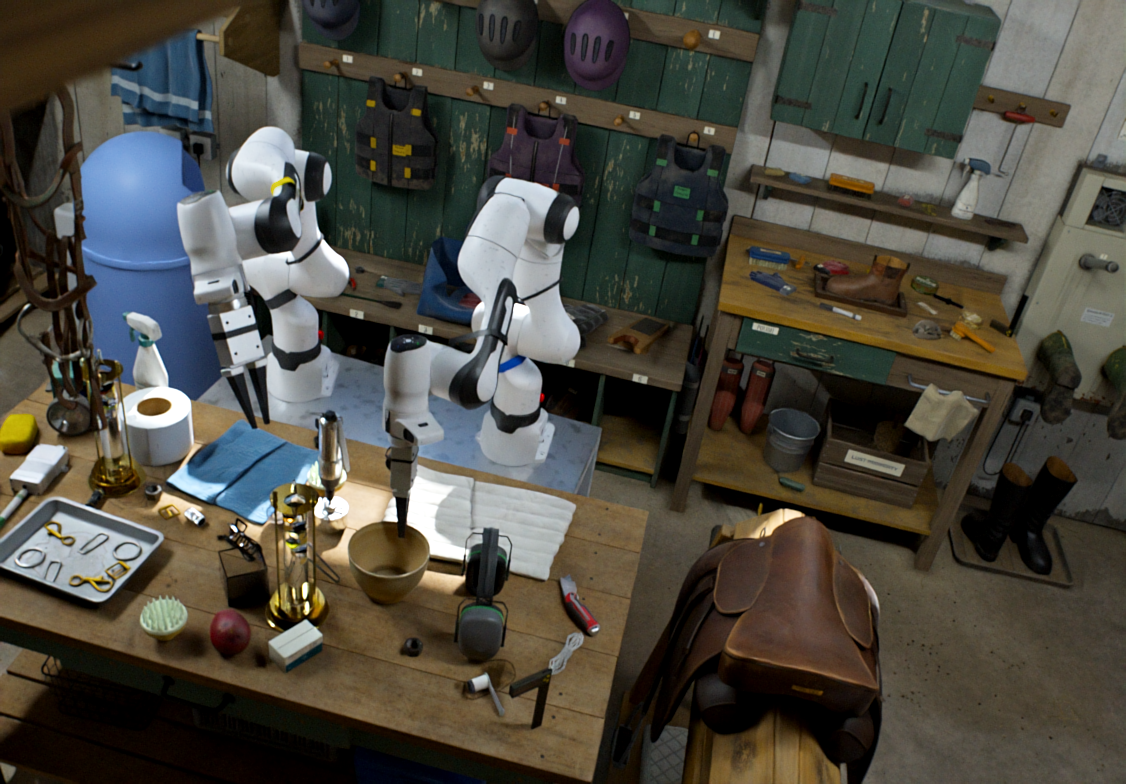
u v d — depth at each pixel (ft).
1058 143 10.247
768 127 10.813
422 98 11.022
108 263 9.870
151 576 6.319
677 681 6.187
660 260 11.869
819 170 10.949
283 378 8.196
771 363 12.371
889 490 11.411
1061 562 11.919
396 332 11.718
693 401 11.692
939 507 11.098
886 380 10.287
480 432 8.251
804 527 6.430
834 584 6.308
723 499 12.083
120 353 10.506
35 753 7.199
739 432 12.295
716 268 11.841
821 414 12.612
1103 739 9.737
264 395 5.745
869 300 10.599
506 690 5.988
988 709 9.875
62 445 7.223
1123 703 10.175
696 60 10.526
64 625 5.898
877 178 10.861
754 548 6.519
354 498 7.207
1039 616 11.115
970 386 10.122
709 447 11.949
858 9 9.282
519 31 10.134
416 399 6.118
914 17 9.214
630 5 10.360
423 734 5.648
